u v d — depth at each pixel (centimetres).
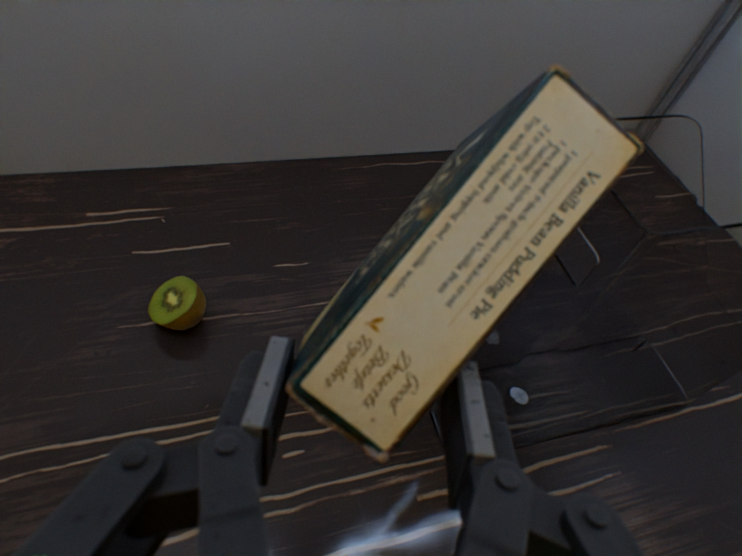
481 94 69.8
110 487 10.4
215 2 51.3
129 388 46.7
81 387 46.1
